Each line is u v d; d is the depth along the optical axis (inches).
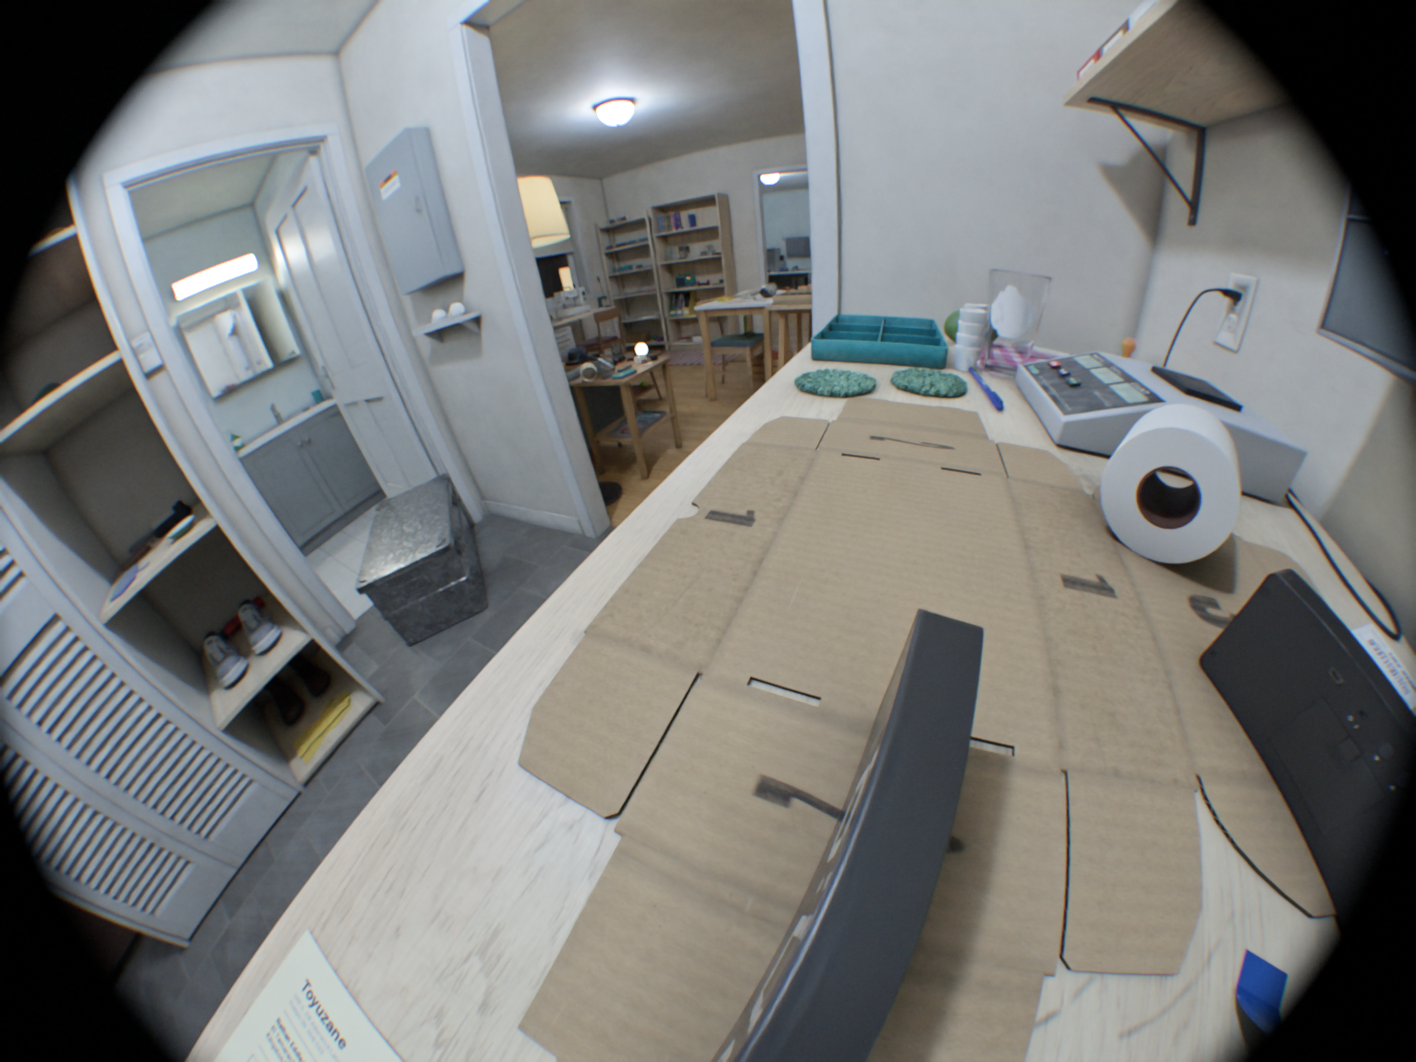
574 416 61.02
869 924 2.15
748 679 6.87
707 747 5.97
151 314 21.58
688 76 70.06
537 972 3.62
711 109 94.44
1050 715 5.34
